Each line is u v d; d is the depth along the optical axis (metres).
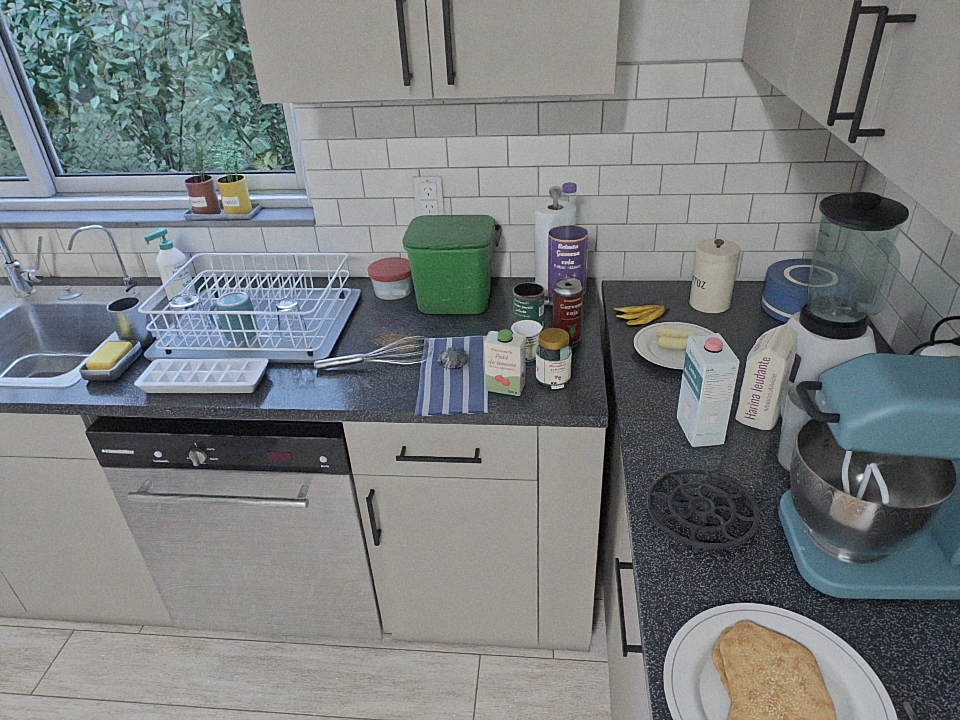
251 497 1.527
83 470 1.624
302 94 1.351
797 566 1.019
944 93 0.726
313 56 1.310
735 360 1.173
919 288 1.402
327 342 1.645
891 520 0.888
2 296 1.943
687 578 1.025
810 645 0.904
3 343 1.847
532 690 1.830
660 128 1.643
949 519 0.994
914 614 0.956
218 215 1.864
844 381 0.914
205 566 1.755
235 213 1.863
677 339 1.521
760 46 1.384
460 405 1.407
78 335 1.937
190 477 1.582
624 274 1.860
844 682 0.862
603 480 1.989
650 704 0.872
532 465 1.479
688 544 1.062
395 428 1.460
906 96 0.804
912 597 0.964
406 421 1.418
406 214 1.827
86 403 1.482
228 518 1.647
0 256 2.023
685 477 1.205
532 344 1.506
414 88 1.324
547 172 1.728
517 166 1.729
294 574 1.738
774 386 1.249
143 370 1.583
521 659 1.908
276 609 1.826
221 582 1.785
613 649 1.612
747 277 1.831
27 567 1.854
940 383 0.865
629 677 1.287
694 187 1.713
